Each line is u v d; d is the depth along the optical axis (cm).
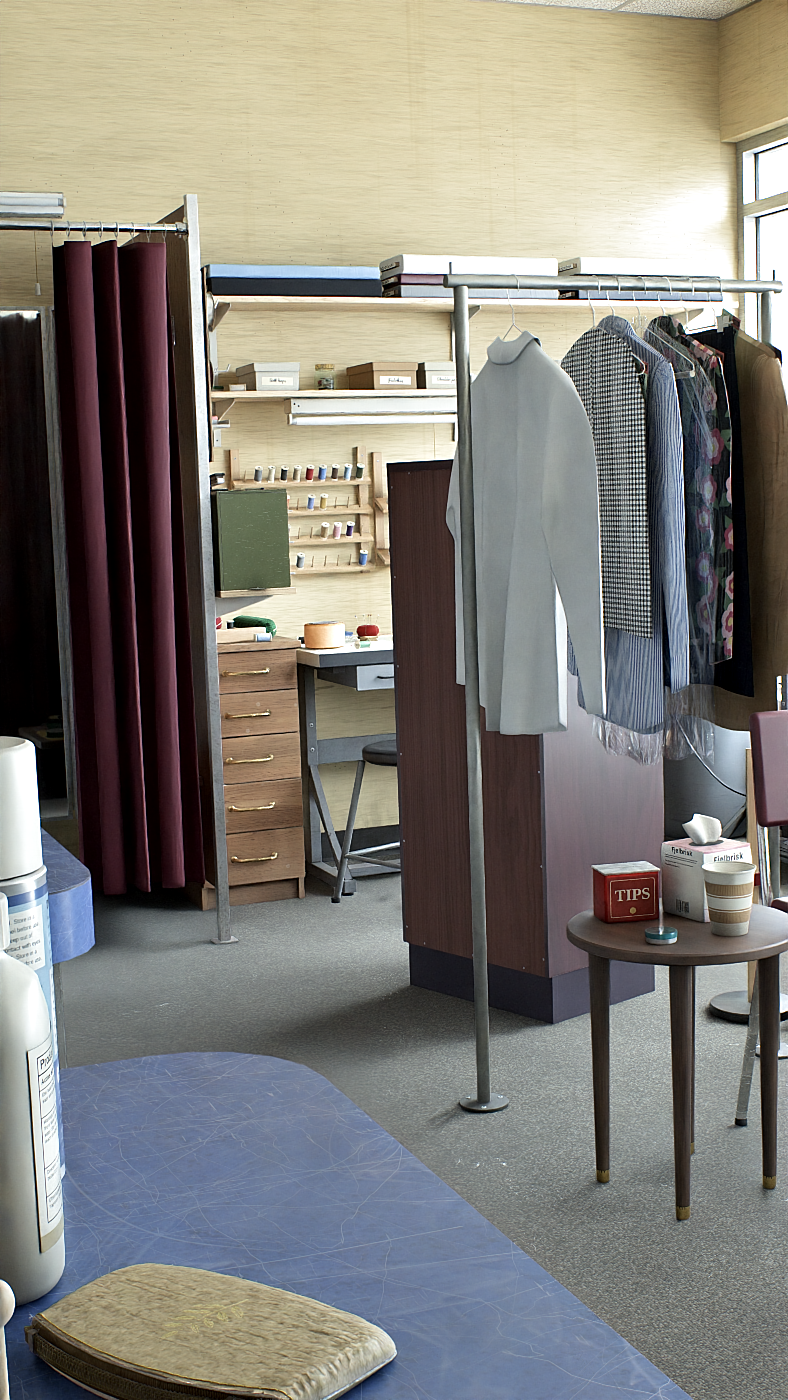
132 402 463.5
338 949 470.5
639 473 325.1
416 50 569.5
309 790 557.5
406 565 416.3
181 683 473.3
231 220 552.0
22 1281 63.3
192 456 471.8
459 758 409.4
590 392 339.9
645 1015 401.4
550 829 391.6
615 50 596.6
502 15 579.7
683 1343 245.6
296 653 535.5
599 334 335.5
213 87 545.5
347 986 434.3
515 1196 300.1
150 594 468.4
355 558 579.0
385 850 593.1
